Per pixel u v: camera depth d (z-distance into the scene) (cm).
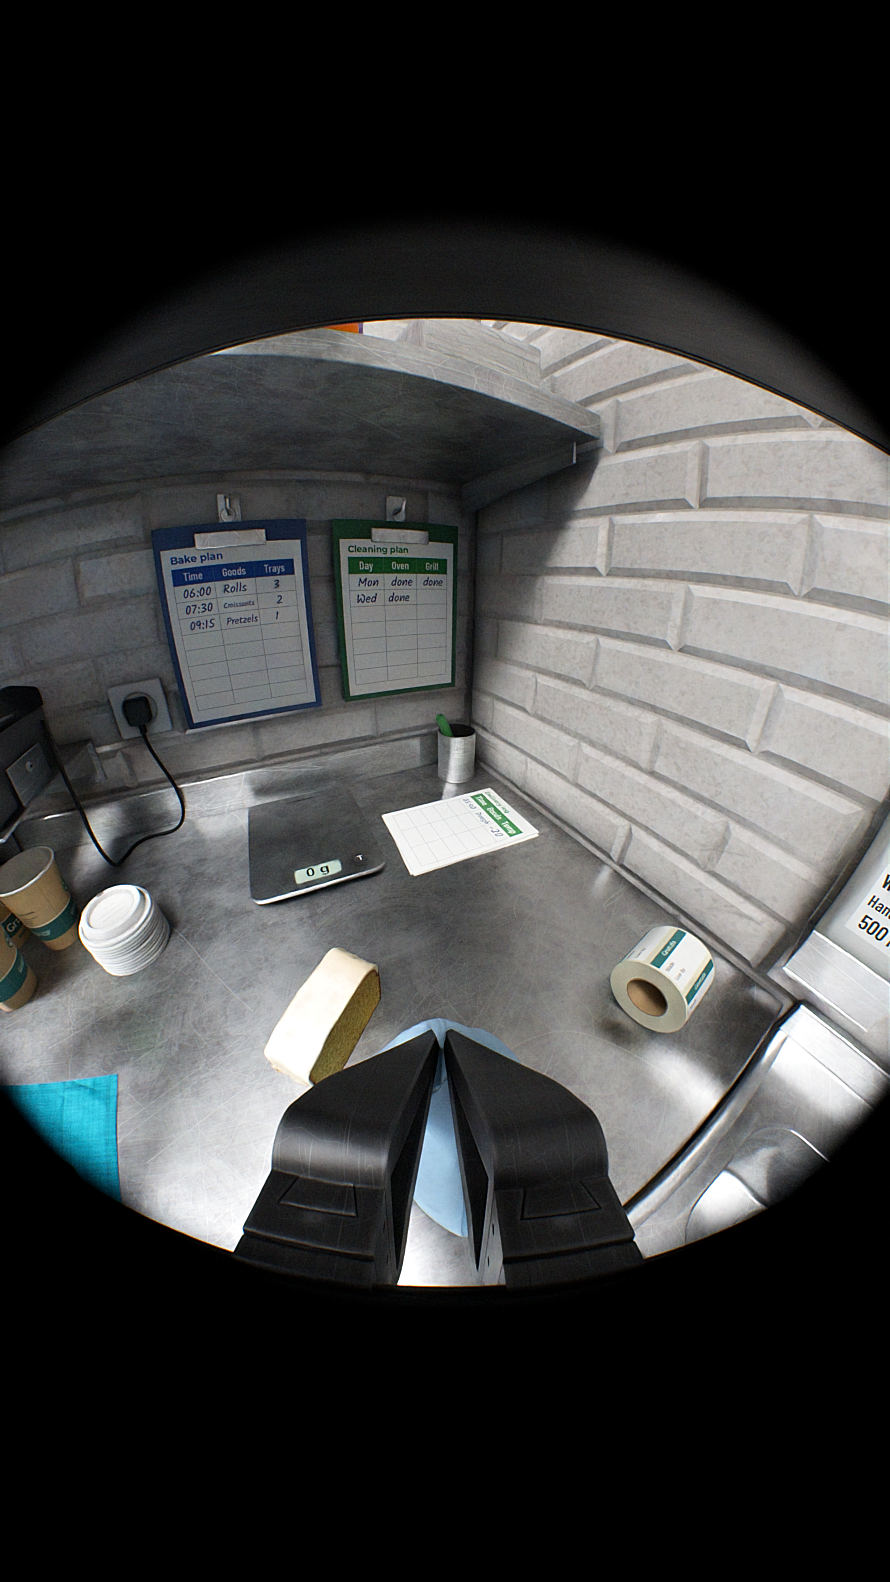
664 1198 14.9
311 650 53.5
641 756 40.6
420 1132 6.8
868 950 15.1
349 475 46.3
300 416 27.2
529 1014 29.3
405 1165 5.9
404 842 51.7
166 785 51.8
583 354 29.7
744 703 28.3
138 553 37.1
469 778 68.8
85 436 18.7
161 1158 14.7
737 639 27.5
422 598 58.5
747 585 25.4
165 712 46.5
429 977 33.0
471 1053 8.1
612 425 31.2
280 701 54.3
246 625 47.1
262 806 55.8
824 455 15.4
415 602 58.3
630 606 37.1
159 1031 24.2
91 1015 23.4
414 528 52.7
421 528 53.2
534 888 44.1
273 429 29.1
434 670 65.5
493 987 32.0
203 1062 22.8
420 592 57.9
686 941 26.9
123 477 30.7
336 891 43.1
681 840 37.2
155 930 31.6
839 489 15.6
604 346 27.1
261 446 32.8
